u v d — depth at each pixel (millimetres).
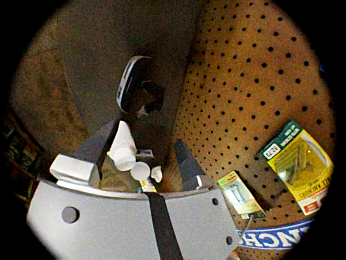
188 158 93
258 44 62
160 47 136
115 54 110
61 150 806
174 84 213
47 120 520
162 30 113
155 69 165
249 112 109
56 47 254
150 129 282
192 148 261
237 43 86
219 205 53
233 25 74
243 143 128
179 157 104
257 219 98
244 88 106
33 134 441
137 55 130
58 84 443
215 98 159
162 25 105
